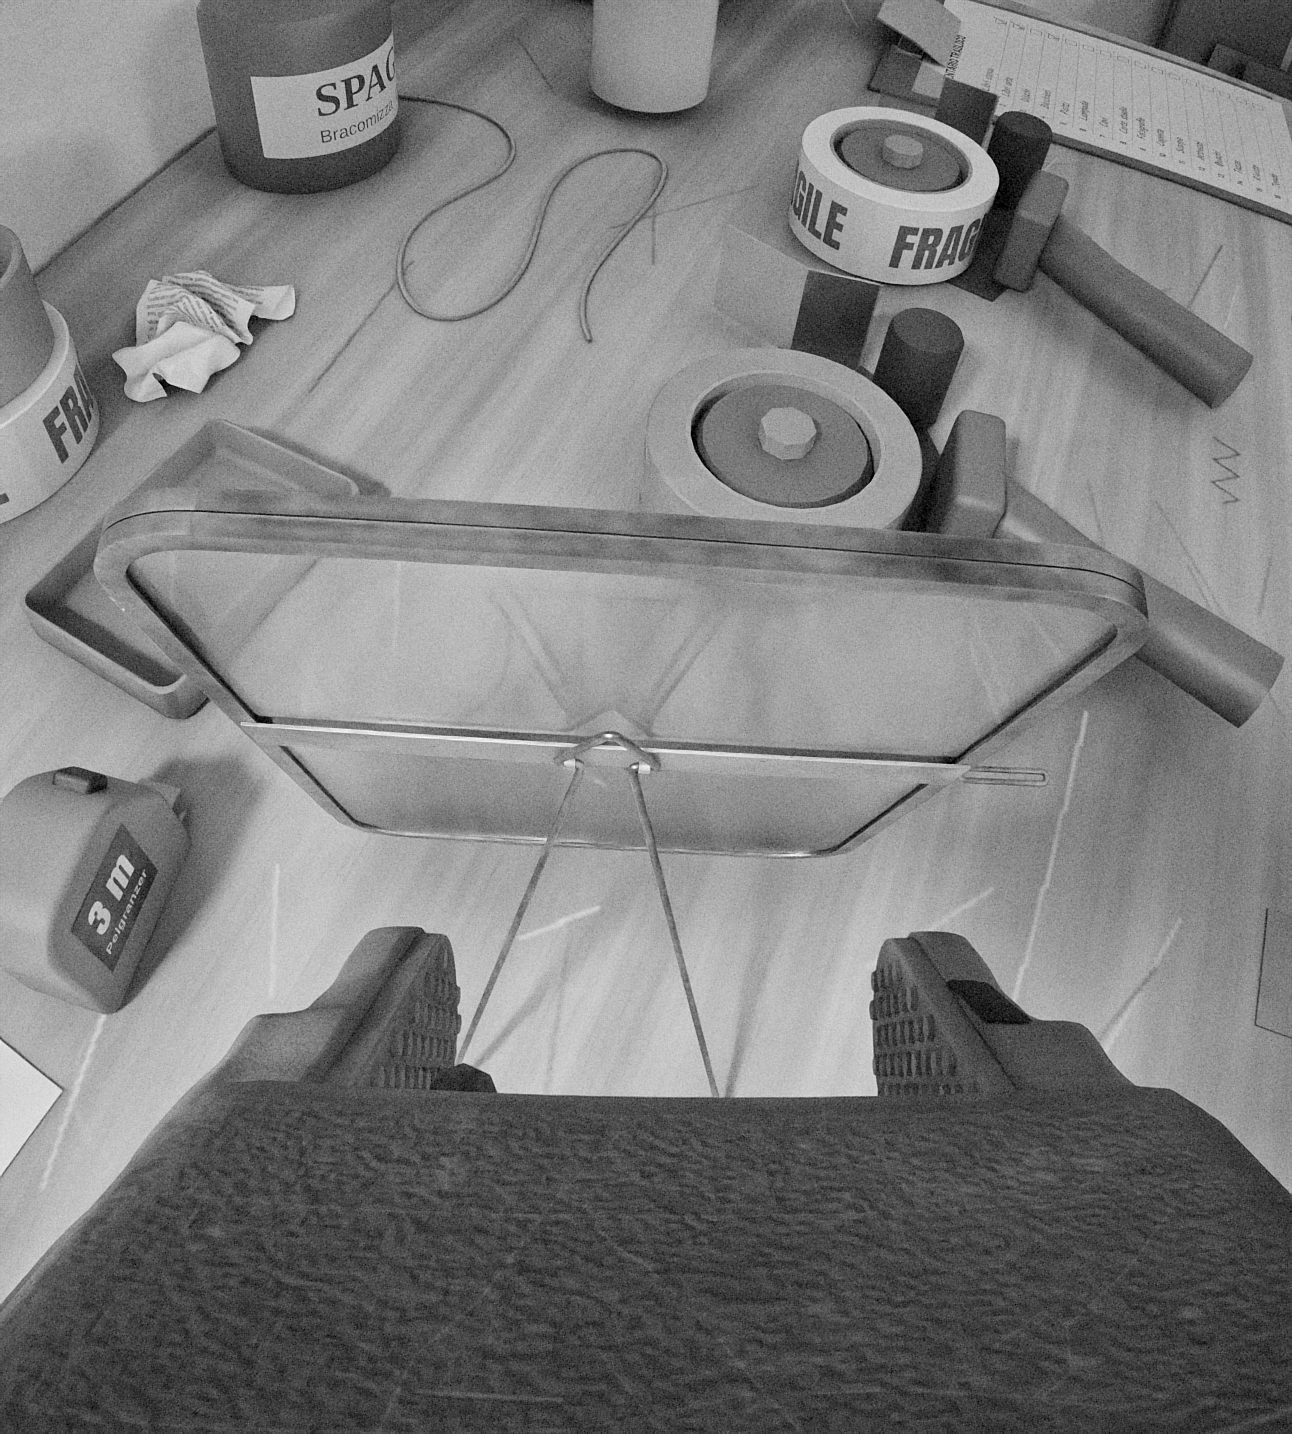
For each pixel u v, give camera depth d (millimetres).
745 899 364
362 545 148
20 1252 279
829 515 396
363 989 117
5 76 477
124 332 510
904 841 380
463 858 366
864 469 416
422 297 535
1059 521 418
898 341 460
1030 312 565
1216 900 373
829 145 553
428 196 589
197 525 147
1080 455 502
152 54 570
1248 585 463
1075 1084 93
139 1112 308
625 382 507
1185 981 354
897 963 130
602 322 532
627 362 516
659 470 405
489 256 558
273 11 505
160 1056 319
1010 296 572
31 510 441
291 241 558
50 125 522
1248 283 608
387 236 565
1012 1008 110
